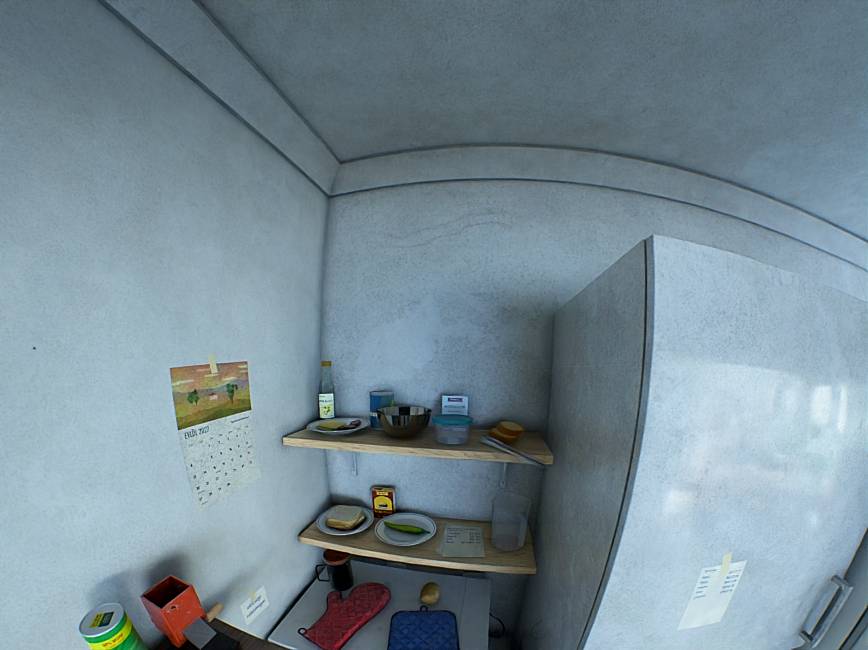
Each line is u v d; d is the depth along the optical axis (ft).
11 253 0.387
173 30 0.510
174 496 1.348
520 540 2.779
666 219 2.241
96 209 0.659
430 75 1.312
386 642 2.163
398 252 2.694
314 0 0.653
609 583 1.089
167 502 1.294
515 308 2.677
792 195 1.551
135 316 1.023
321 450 3.156
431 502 3.210
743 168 1.546
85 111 0.423
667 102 1.207
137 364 1.081
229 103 1.079
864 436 0.755
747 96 0.878
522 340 2.733
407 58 1.151
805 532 0.906
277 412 2.377
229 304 1.695
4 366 0.444
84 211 0.610
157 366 1.210
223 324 1.673
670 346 0.871
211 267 1.468
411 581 3.001
